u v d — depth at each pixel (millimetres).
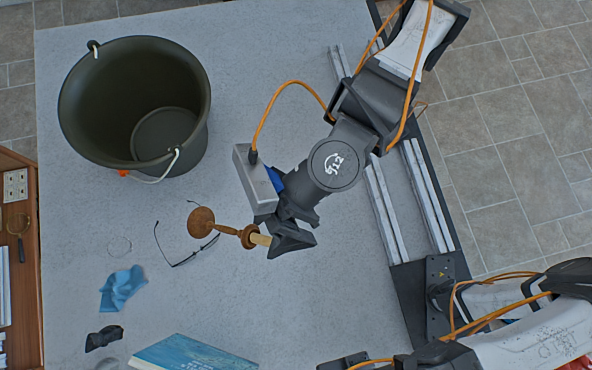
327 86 1024
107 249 866
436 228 876
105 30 1045
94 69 767
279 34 1068
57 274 845
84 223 882
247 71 1027
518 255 1790
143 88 892
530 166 1934
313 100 1009
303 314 843
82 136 722
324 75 1034
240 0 1098
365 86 381
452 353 392
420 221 921
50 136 944
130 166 684
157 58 807
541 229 1835
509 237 1815
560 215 1861
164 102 961
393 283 873
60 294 833
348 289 864
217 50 1043
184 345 736
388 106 378
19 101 1913
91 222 884
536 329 391
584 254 1806
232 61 1034
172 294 844
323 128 985
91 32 1041
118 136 892
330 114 427
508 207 1862
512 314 563
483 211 1849
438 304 766
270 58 1043
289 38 1066
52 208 890
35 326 1258
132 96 893
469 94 2048
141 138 947
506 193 1883
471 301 635
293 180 424
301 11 1096
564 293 421
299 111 997
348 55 1057
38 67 1001
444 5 473
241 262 872
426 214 892
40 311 1281
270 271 869
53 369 788
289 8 1097
